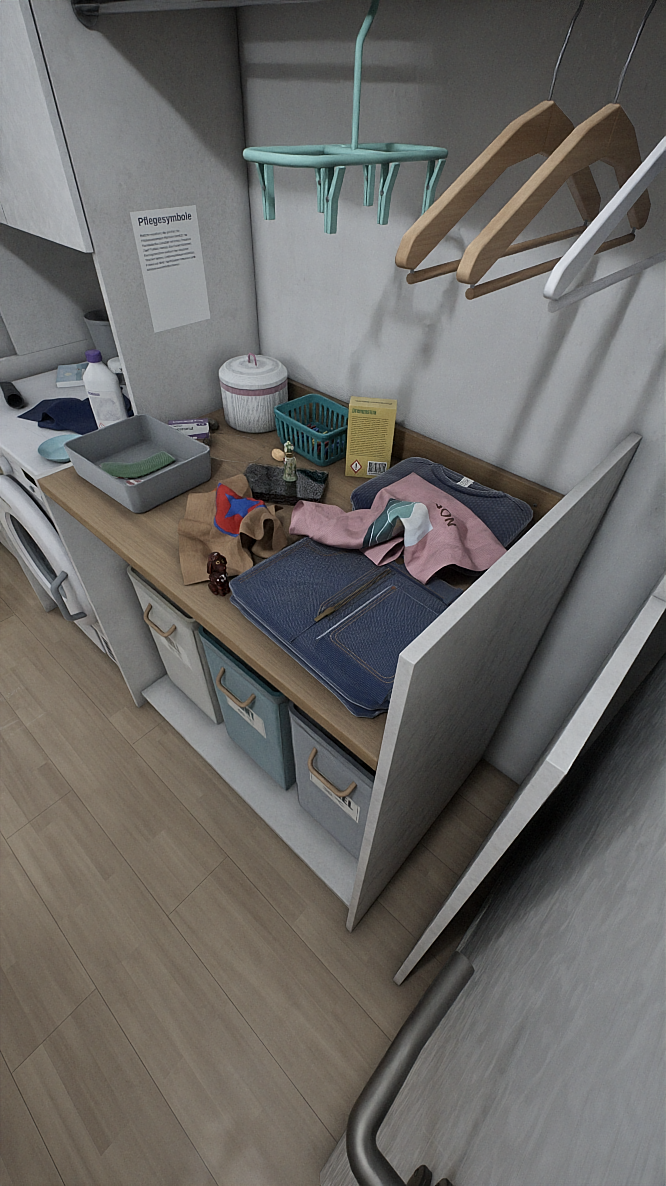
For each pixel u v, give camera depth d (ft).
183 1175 3.147
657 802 1.222
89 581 4.190
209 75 3.033
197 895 4.238
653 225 2.220
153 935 4.028
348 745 2.190
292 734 3.681
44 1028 3.611
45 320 4.820
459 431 3.415
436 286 3.012
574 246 1.157
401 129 2.703
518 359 2.907
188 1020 3.669
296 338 3.980
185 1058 3.525
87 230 2.965
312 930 4.090
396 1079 0.985
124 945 3.975
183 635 4.202
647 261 1.563
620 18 1.975
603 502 2.785
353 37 2.633
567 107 2.212
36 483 3.505
